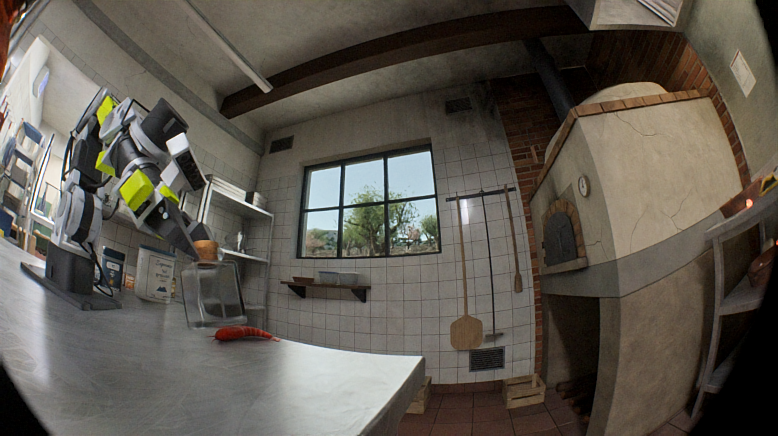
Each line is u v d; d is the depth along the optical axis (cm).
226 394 12.9
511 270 180.1
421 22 206.3
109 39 136.7
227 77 259.5
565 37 195.1
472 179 226.4
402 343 185.5
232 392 13.6
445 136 255.2
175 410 7.8
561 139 109.0
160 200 18.6
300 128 338.1
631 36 121.0
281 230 279.9
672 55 77.9
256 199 271.9
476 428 89.1
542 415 78.8
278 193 304.5
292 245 271.0
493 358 152.6
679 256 44.2
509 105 241.7
